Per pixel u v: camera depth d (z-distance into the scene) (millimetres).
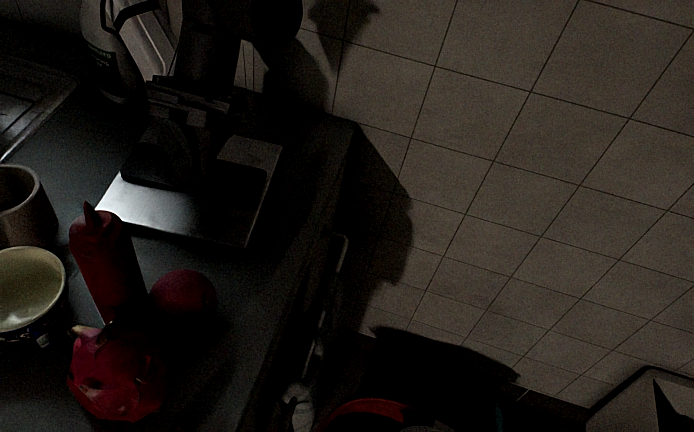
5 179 658
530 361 1350
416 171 968
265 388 742
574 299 1119
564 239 996
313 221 763
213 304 601
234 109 534
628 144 810
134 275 558
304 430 795
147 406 519
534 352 1314
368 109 892
